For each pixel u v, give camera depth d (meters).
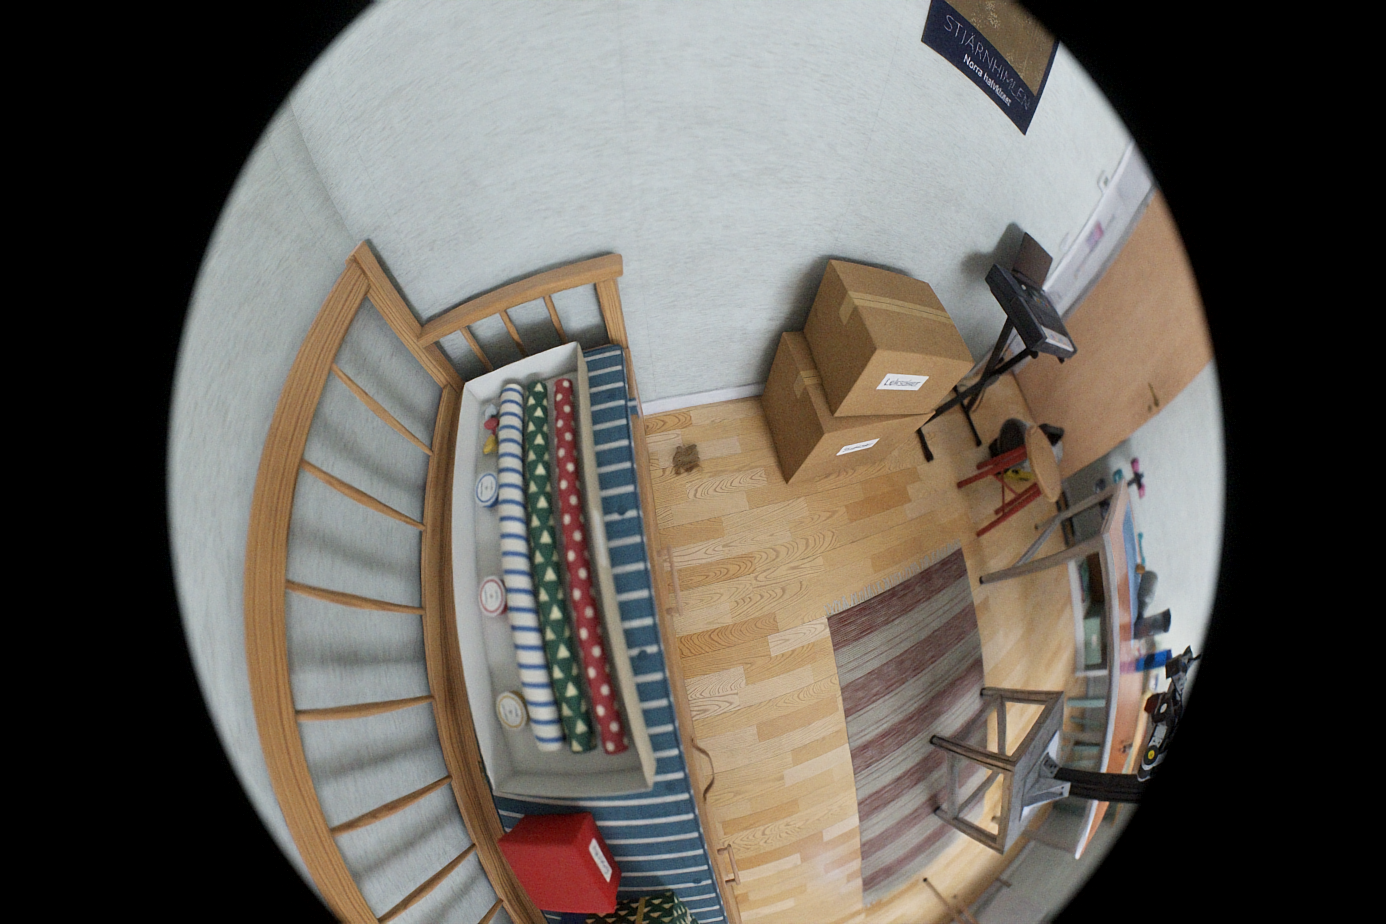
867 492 1.103
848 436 0.822
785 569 1.002
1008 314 0.587
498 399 0.637
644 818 0.366
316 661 0.158
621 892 0.287
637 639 0.486
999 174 0.319
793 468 1.014
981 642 0.875
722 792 0.736
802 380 0.830
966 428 1.243
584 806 0.366
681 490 1.086
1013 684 0.774
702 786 0.540
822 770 0.754
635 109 0.318
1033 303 0.506
